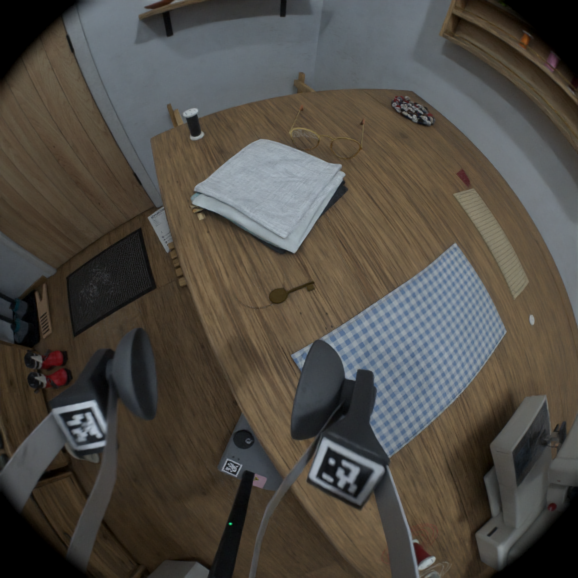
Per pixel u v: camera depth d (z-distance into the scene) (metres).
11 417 0.402
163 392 0.880
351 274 0.284
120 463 0.727
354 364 0.249
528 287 0.299
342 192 0.321
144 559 0.476
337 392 0.073
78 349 0.892
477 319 0.272
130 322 0.968
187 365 0.929
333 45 0.618
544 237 0.349
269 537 0.664
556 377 0.240
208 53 0.564
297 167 0.314
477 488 0.185
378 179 0.341
